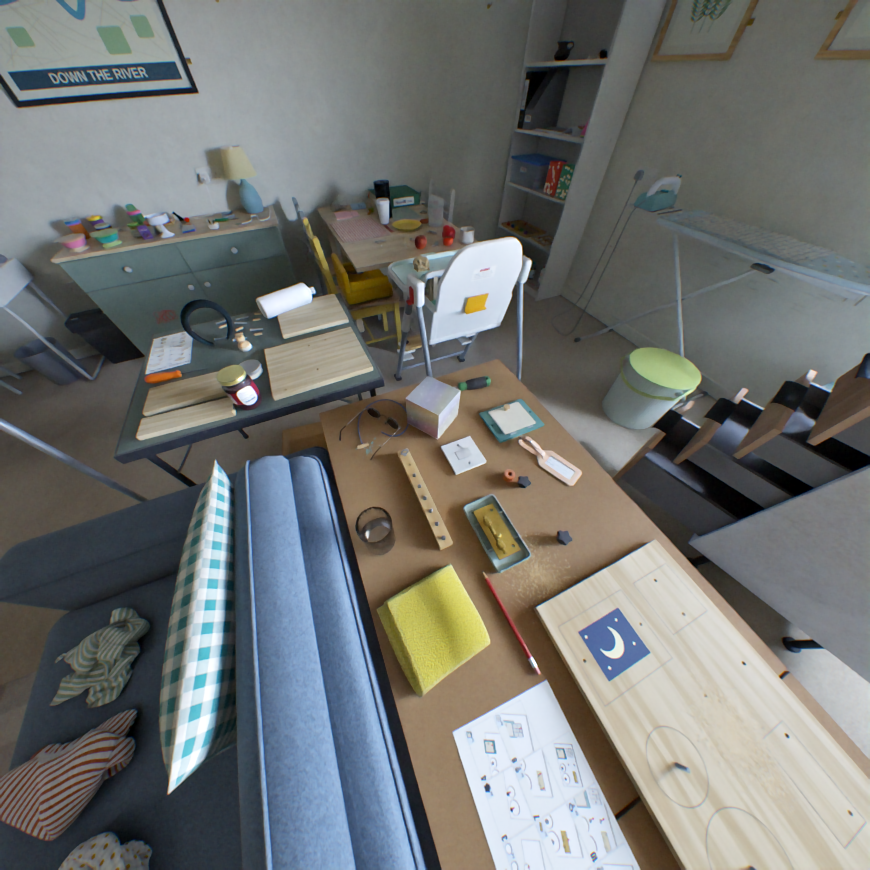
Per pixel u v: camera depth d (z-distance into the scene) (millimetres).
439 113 2029
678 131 1575
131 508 788
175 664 378
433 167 2256
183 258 1737
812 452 731
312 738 353
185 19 1380
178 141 1661
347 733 383
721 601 517
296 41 1564
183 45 1432
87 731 622
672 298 1877
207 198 1887
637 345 2181
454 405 750
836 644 868
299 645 414
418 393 733
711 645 463
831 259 1135
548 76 2010
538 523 619
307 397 905
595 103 1657
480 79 1977
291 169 1947
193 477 1539
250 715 362
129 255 1626
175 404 874
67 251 1574
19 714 944
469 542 597
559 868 340
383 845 322
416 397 724
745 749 386
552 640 484
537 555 578
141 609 770
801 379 893
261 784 319
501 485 678
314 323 1142
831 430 671
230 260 1835
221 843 516
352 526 624
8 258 1704
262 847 294
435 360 1940
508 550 572
